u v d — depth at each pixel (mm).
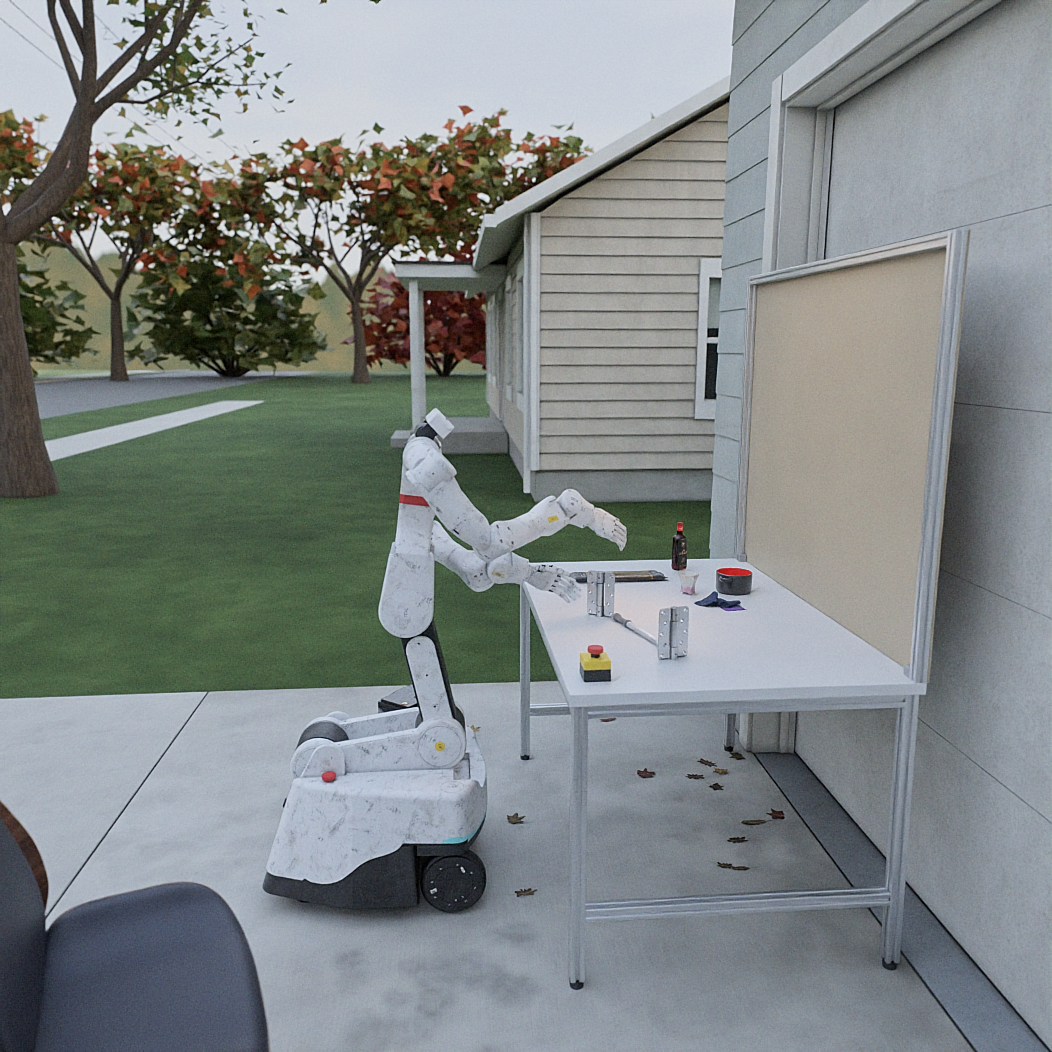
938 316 2163
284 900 2681
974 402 2363
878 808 2920
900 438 2342
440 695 2678
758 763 3556
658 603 2924
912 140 2668
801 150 3229
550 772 3474
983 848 2354
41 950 1649
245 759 3588
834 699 2235
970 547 2385
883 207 2835
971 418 2377
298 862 2582
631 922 2578
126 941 1755
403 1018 2216
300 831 2584
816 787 3367
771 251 3300
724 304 3932
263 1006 1634
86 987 1649
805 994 2303
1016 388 2190
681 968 2392
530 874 2807
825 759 3327
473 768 2797
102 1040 1526
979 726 2361
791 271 2966
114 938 1756
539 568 2679
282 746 3703
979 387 2340
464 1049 2120
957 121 2428
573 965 2297
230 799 3274
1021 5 2172
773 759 3592
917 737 2673
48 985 1655
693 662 2376
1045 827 2111
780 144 3233
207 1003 1605
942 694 2525
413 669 2656
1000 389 2253
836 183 3174
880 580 2459
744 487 3476
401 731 2683
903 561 2338
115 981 1662
